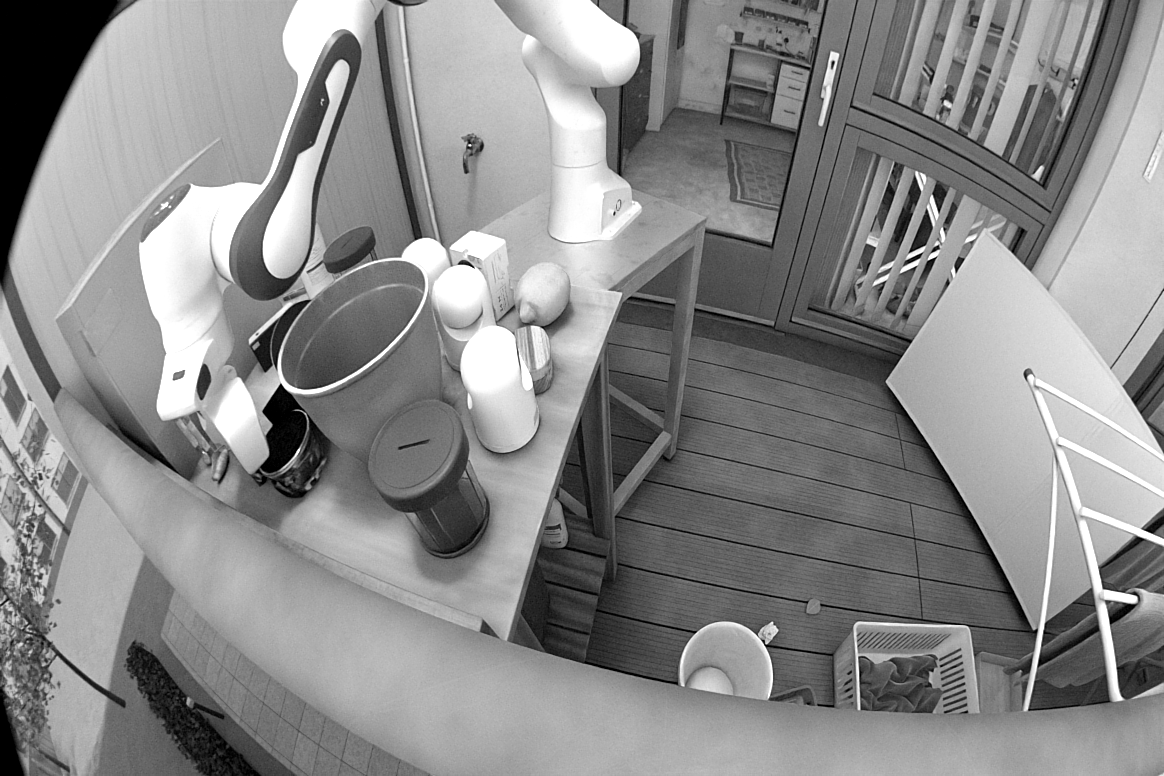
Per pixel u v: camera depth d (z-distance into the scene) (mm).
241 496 387
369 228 516
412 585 379
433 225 1553
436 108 1168
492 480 449
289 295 586
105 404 267
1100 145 816
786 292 1829
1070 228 1098
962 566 1457
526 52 546
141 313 223
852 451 1669
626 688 143
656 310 1966
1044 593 389
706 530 1430
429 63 1020
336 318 373
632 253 784
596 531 1080
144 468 142
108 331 164
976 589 1412
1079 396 1029
